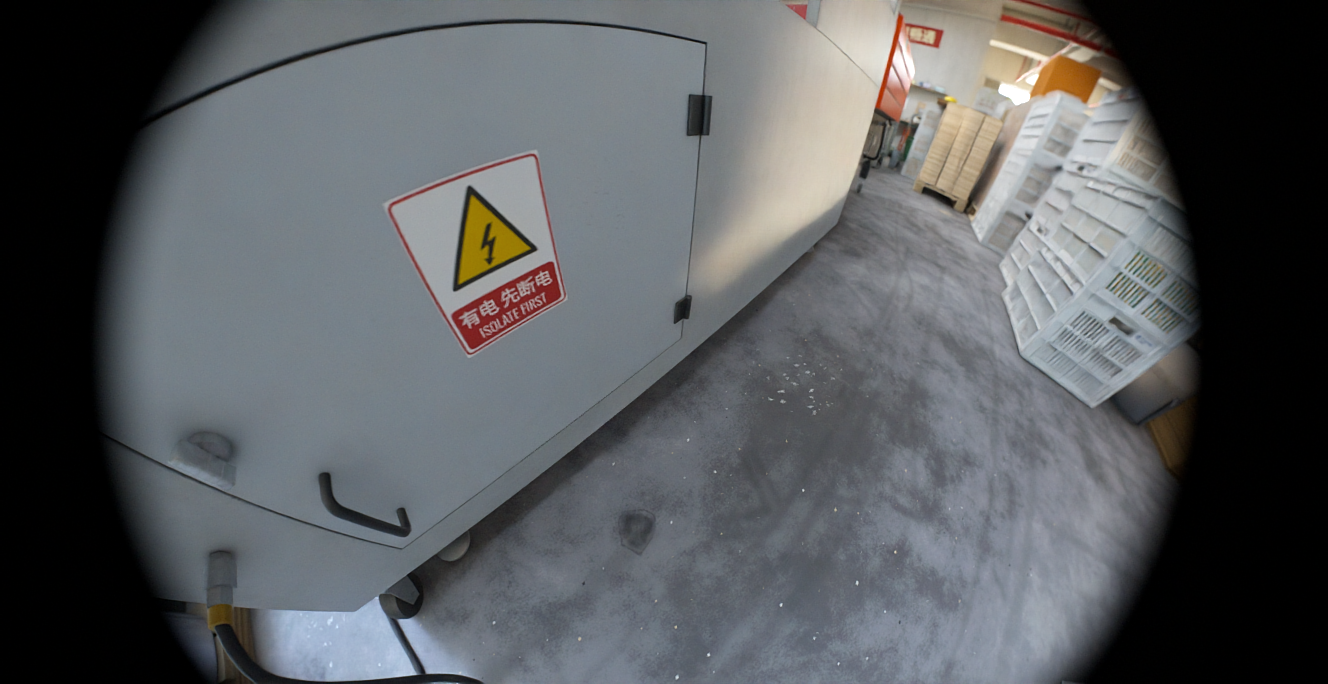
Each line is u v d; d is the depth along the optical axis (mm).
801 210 594
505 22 101
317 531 150
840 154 616
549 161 171
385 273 133
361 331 135
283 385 106
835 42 311
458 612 322
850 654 269
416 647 269
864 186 2028
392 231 125
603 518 452
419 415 196
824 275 959
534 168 167
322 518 151
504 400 262
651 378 477
